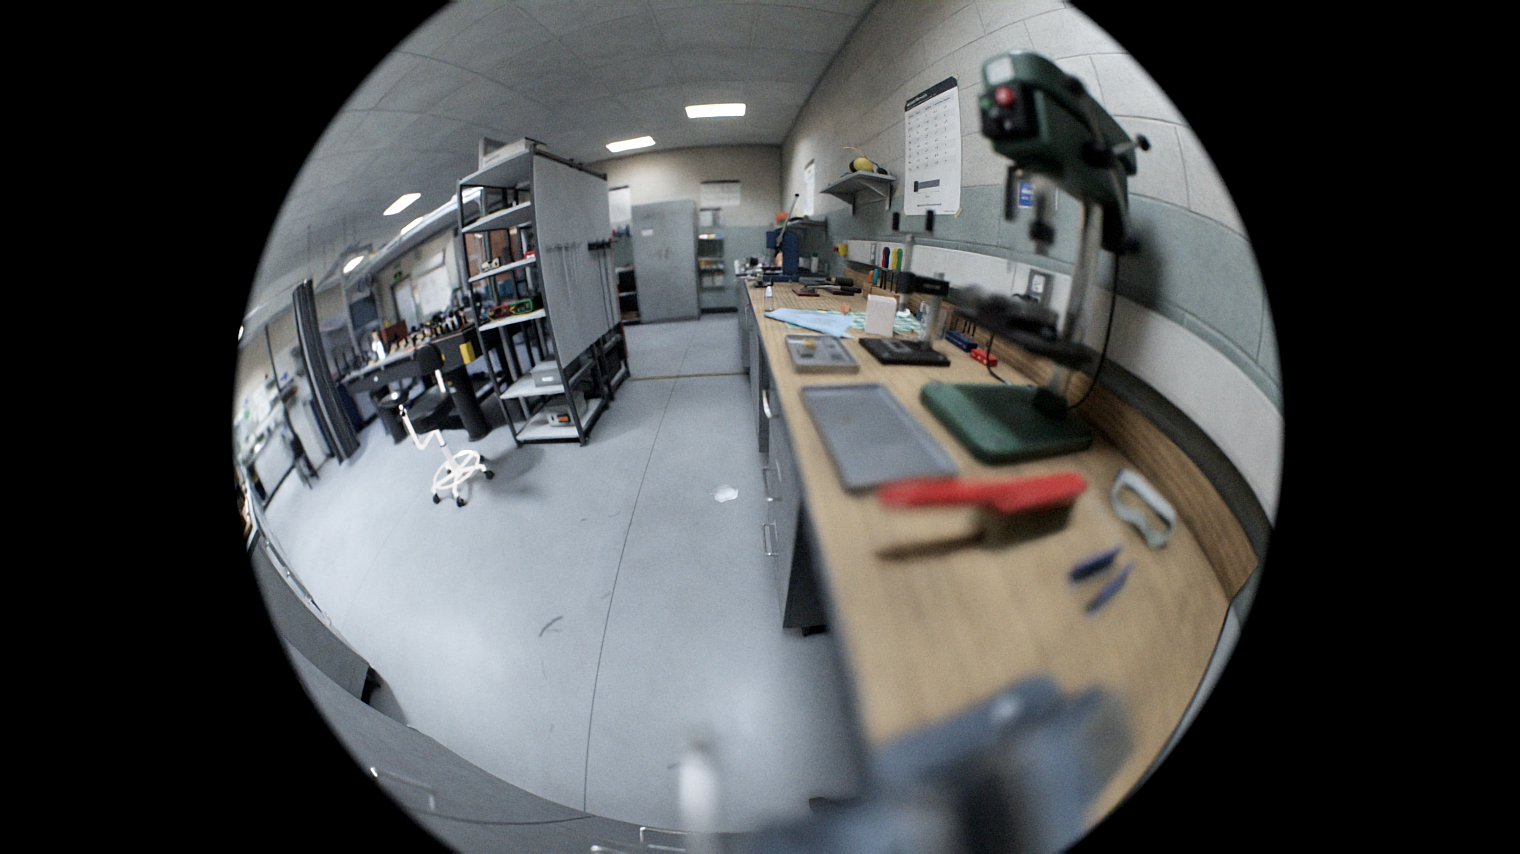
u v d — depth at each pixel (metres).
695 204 4.049
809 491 0.335
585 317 1.896
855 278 1.783
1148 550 0.176
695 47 1.106
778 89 1.864
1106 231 0.235
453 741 0.341
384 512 1.153
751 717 0.714
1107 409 0.392
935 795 0.065
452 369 1.642
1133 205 0.196
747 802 0.461
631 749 0.580
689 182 3.870
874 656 0.183
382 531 1.022
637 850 0.168
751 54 1.254
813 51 1.176
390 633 0.558
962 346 0.776
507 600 0.955
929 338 0.683
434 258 3.491
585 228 1.726
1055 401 0.403
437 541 1.111
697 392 2.552
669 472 1.720
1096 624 0.143
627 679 0.791
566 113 1.678
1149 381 0.266
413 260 3.395
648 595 1.088
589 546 1.264
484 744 0.406
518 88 0.942
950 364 0.674
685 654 0.896
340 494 1.111
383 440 1.900
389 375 1.387
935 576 0.235
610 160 3.480
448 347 1.409
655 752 0.585
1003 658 0.156
